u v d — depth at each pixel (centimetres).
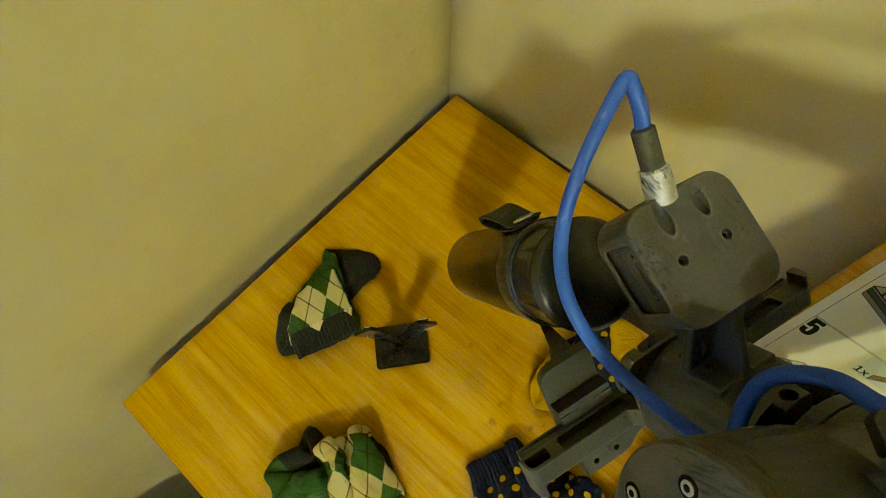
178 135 41.3
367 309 59.2
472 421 54.2
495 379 56.1
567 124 63.8
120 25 32.0
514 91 66.4
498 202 65.6
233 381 55.5
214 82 40.8
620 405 22.4
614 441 22.6
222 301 63.4
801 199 48.1
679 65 46.6
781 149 45.7
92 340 48.7
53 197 35.9
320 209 68.6
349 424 53.8
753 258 16.6
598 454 22.4
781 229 52.4
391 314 59.0
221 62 40.1
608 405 22.3
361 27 51.1
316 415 54.1
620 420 21.5
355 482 48.0
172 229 47.8
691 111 49.4
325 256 59.8
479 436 53.6
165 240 48.0
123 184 40.0
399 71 62.3
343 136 61.5
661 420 20.0
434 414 54.4
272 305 59.2
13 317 39.6
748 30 40.0
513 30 58.2
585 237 25.8
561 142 67.4
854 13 34.3
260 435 53.2
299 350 53.8
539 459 21.6
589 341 17.0
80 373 50.3
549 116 65.2
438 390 55.5
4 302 38.1
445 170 67.6
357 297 59.8
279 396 54.9
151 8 32.9
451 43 68.2
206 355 56.6
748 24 39.7
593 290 25.8
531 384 54.9
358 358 56.8
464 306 59.6
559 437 21.8
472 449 53.0
